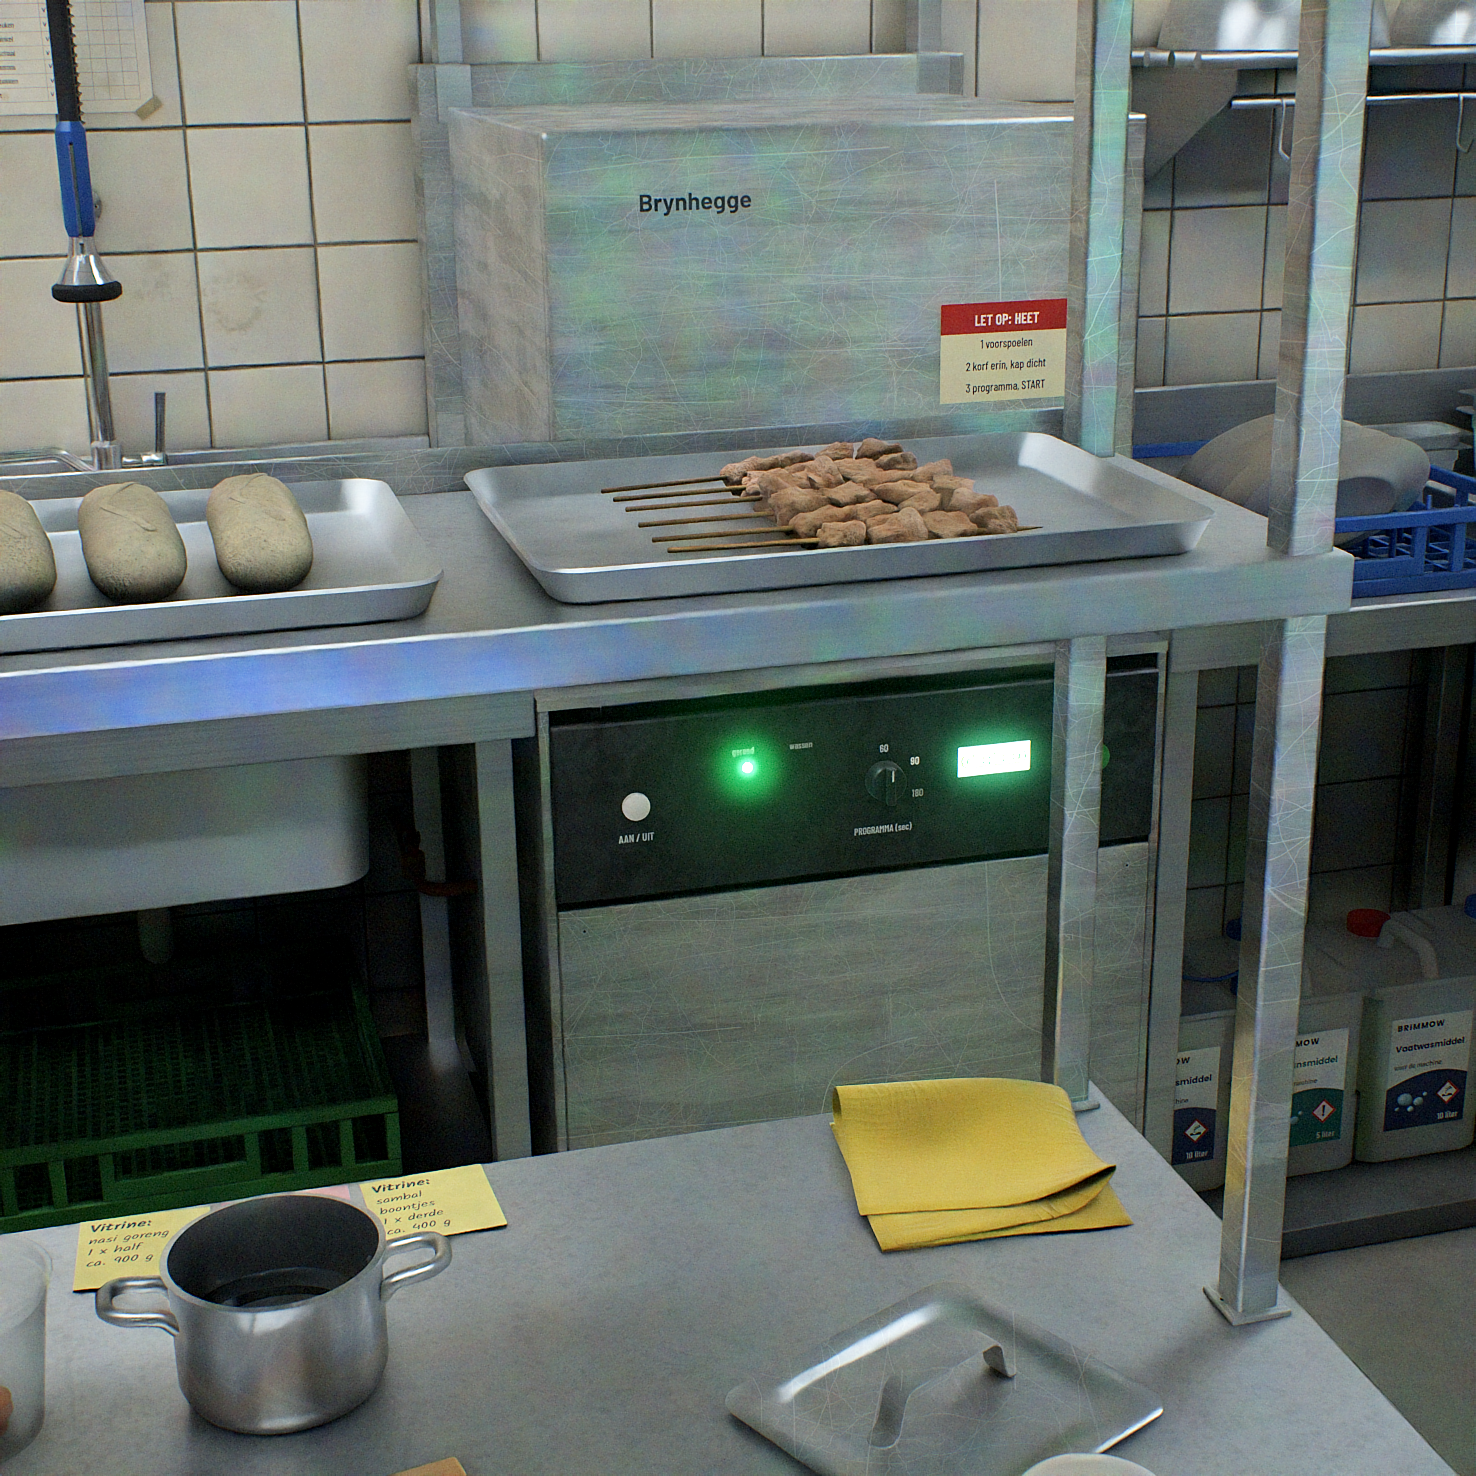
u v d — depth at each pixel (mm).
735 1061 2484
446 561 1085
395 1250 1173
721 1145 1398
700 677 2364
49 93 2673
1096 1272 1252
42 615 927
